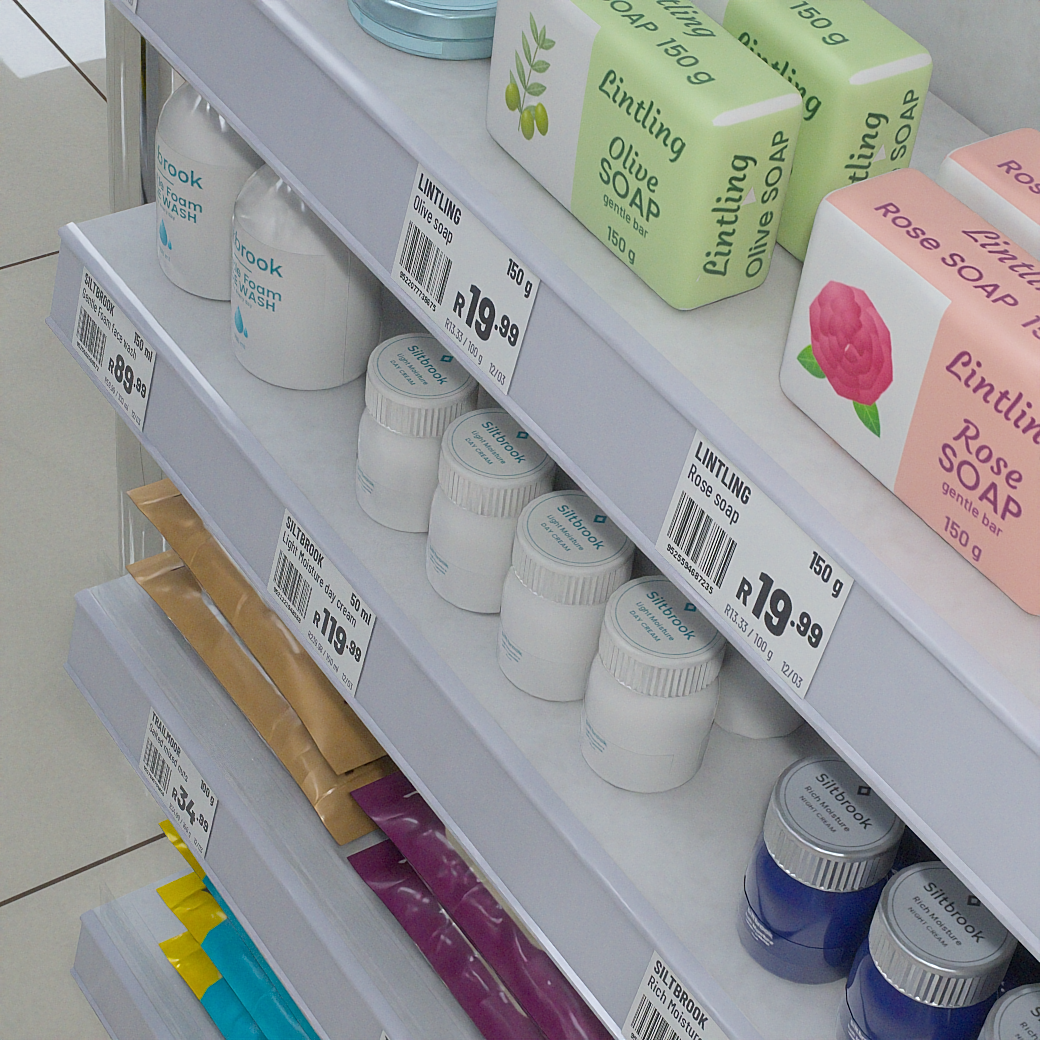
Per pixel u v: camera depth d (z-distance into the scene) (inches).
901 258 19.98
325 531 30.35
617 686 26.75
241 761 37.64
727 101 21.51
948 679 19.80
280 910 36.20
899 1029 23.94
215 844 37.61
